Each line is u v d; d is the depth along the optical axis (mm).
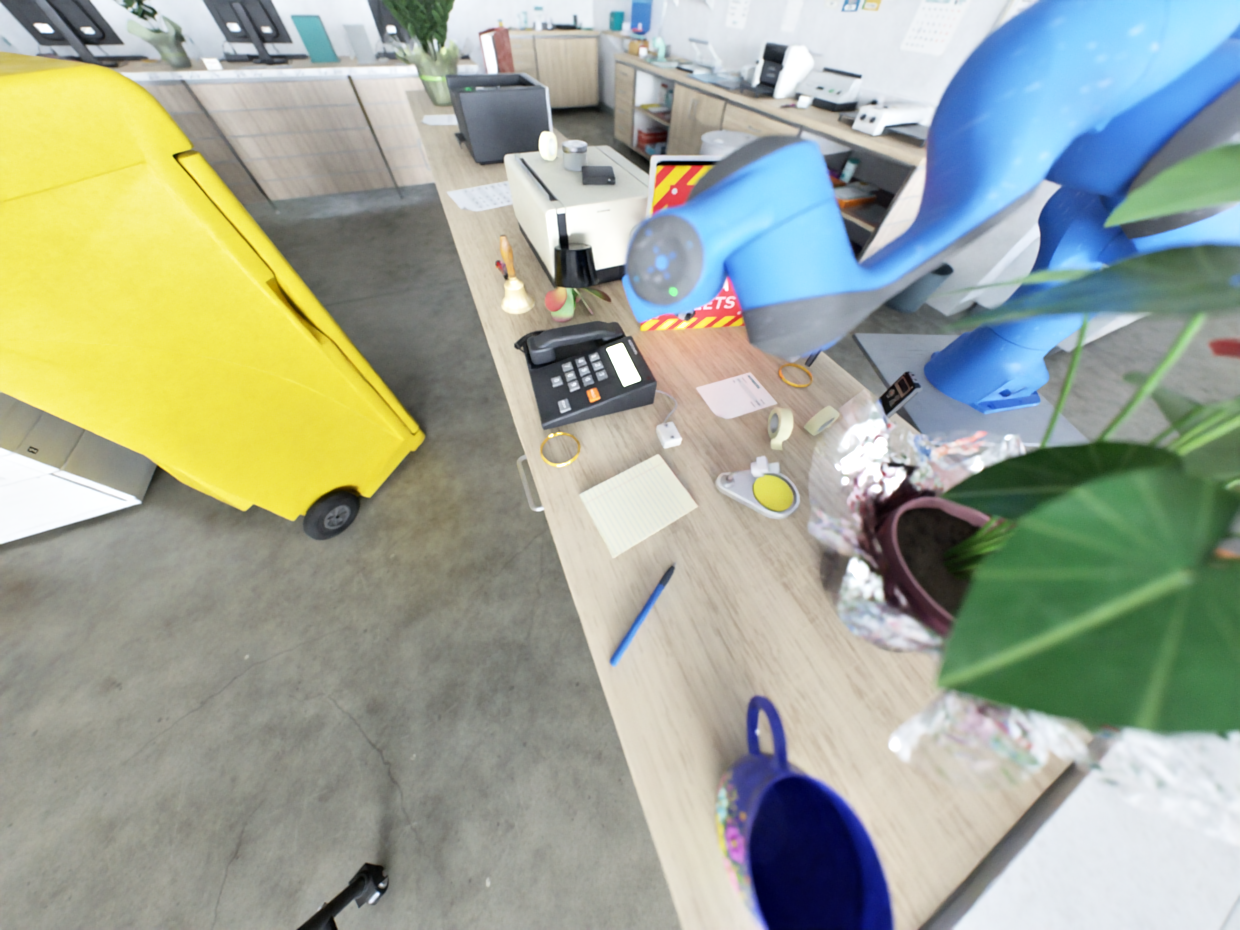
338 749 1008
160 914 825
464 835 915
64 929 808
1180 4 224
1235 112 262
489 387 1911
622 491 511
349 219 3135
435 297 2424
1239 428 230
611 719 1067
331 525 1329
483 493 1519
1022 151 254
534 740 1033
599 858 898
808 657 396
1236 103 261
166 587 1254
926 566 337
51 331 648
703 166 517
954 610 315
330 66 2717
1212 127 270
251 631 1179
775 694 375
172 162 714
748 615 421
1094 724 139
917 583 314
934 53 2120
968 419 692
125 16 3891
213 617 1201
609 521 482
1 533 1275
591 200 711
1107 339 2361
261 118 2721
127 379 763
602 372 600
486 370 1992
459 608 1241
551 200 729
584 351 675
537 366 645
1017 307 210
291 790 955
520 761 1004
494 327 750
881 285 281
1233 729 123
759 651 399
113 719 1033
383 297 2405
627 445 570
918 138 1908
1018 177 261
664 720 359
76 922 814
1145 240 449
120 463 1379
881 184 2595
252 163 2876
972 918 285
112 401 753
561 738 1037
